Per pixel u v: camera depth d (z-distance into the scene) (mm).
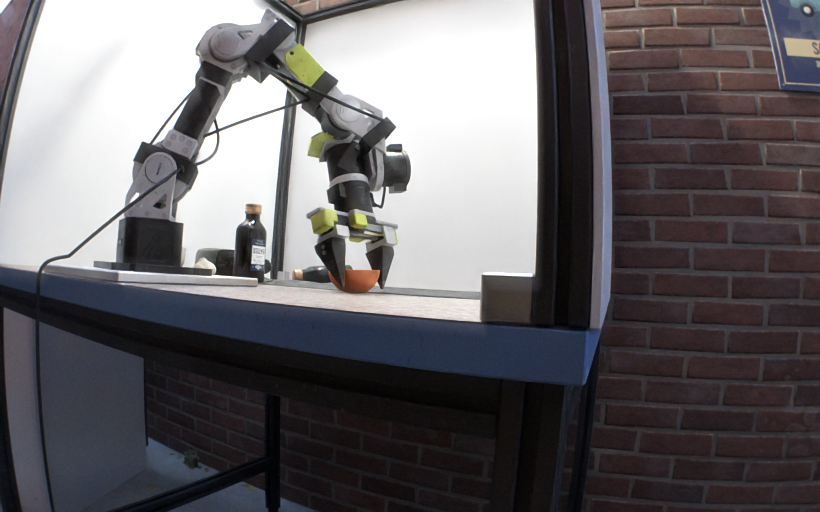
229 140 1287
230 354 352
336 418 1453
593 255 226
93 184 903
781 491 852
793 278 902
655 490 1012
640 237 1090
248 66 614
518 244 1168
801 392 865
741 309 962
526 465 249
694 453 979
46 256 803
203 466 1714
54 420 1095
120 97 946
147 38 992
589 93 232
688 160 1045
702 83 1029
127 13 926
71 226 857
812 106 885
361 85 1409
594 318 223
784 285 913
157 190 541
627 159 1115
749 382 937
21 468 1028
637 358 1071
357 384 300
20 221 745
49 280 480
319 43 1500
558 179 238
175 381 1831
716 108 1011
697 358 1002
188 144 559
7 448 654
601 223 225
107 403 1377
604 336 1115
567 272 237
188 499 1078
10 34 3963
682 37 1053
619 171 1124
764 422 903
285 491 1527
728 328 975
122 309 395
